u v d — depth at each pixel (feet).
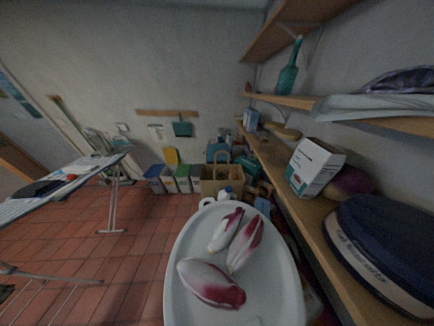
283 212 2.281
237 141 4.657
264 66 3.268
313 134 1.600
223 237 0.835
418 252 0.507
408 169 0.827
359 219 0.625
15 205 2.400
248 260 0.758
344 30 1.237
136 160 5.830
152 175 5.159
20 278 3.370
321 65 1.494
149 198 5.773
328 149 0.949
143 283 3.317
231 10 3.096
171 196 5.897
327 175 0.895
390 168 0.909
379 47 0.973
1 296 1.827
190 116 4.669
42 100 4.217
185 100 4.352
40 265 3.622
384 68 0.943
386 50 0.933
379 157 0.968
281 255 0.850
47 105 4.321
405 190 0.840
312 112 0.615
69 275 3.445
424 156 0.764
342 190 0.919
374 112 0.457
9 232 4.393
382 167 0.951
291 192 1.168
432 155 0.736
